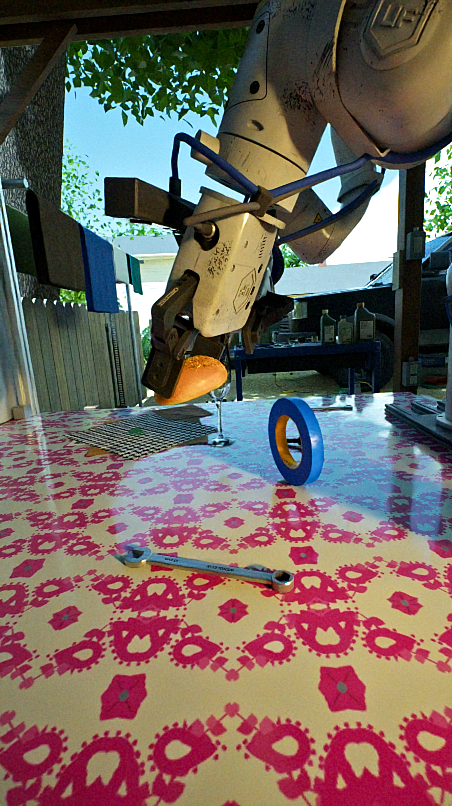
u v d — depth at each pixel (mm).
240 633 297
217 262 278
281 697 244
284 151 261
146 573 377
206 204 275
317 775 201
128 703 247
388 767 203
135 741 224
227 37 4828
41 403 2503
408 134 243
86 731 231
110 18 1687
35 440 884
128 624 313
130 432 894
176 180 336
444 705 233
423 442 707
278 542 416
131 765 211
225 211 242
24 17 1591
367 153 270
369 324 2039
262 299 458
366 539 411
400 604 316
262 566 377
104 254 2976
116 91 5608
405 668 259
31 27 1699
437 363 6650
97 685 261
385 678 253
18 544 444
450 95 220
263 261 332
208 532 445
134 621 316
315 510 480
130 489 579
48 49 1660
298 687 250
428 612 306
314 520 457
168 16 1682
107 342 3592
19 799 199
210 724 230
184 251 286
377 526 435
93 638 301
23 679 269
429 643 277
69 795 199
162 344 299
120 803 195
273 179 268
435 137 263
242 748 216
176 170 336
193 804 192
